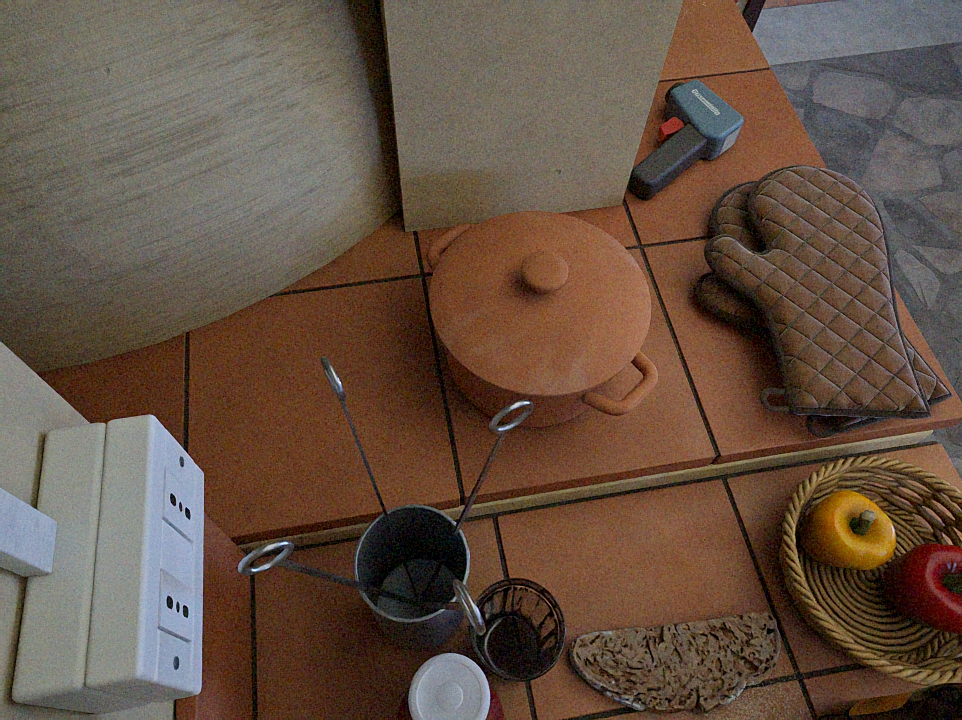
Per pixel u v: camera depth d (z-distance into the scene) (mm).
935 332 1873
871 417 663
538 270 577
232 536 613
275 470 642
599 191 779
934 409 690
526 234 632
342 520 626
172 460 367
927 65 2381
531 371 571
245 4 544
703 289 727
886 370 644
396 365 698
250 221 642
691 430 672
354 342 709
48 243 562
